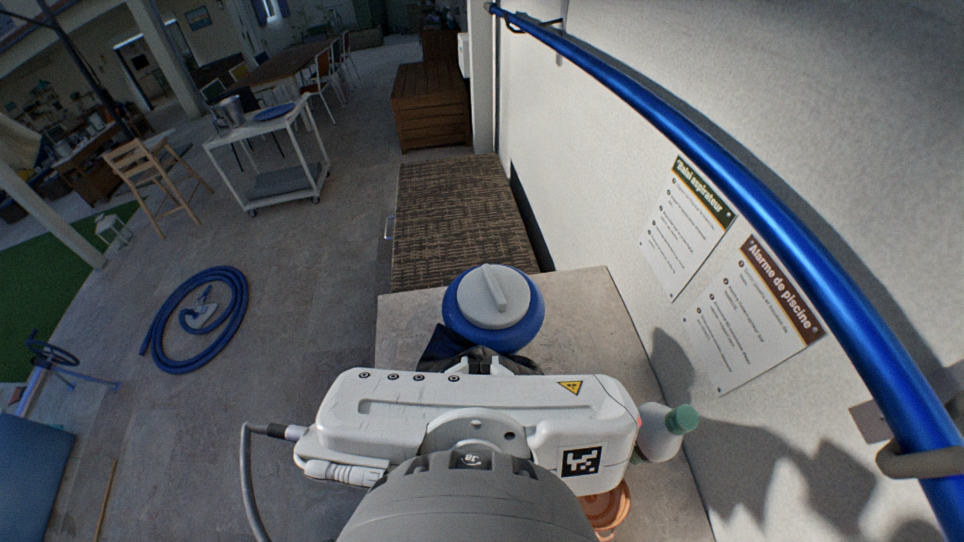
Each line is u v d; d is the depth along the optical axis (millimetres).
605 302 670
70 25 2322
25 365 1310
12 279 1960
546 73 893
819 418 225
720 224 359
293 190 2226
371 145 2905
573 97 746
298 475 1142
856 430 183
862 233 179
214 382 1393
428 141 2685
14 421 733
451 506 74
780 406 278
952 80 86
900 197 142
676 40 353
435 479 87
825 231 215
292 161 2831
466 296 464
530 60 1013
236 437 1221
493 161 1573
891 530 131
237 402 1334
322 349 1545
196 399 1322
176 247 2106
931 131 109
